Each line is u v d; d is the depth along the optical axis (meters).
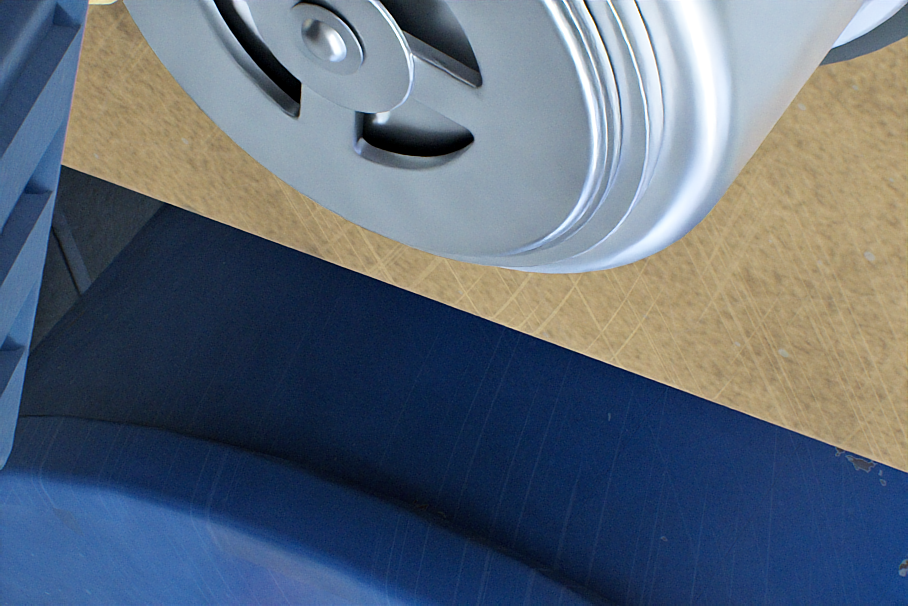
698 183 0.239
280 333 0.701
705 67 0.227
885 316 0.430
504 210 0.247
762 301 0.446
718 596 0.618
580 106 0.229
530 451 0.646
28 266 0.082
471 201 0.249
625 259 0.254
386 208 0.259
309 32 0.240
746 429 0.646
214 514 0.639
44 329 1.089
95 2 0.244
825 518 0.632
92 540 0.727
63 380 0.748
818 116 0.404
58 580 0.763
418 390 0.667
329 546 0.622
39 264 0.085
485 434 0.651
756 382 0.464
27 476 0.686
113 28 0.503
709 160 0.236
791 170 0.417
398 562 0.616
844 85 0.396
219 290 0.733
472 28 0.230
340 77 0.246
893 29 0.275
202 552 0.690
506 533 0.631
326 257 0.518
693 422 0.647
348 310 0.698
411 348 0.678
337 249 0.514
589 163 0.234
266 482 0.642
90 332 0.769
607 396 0.654
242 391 0.688
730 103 0.231
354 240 0.508
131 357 0.731
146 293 0.762
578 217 0.243
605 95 0.228
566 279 0.476
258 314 0.713
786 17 0.233
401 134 0.253
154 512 0.653
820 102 0.402
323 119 0.254
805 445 0.643
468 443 0.650
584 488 0.636
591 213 0.242
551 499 0.636
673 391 0.653
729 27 0.225
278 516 0.633
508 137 0.238
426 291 0.506
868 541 0.630
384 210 0.259
